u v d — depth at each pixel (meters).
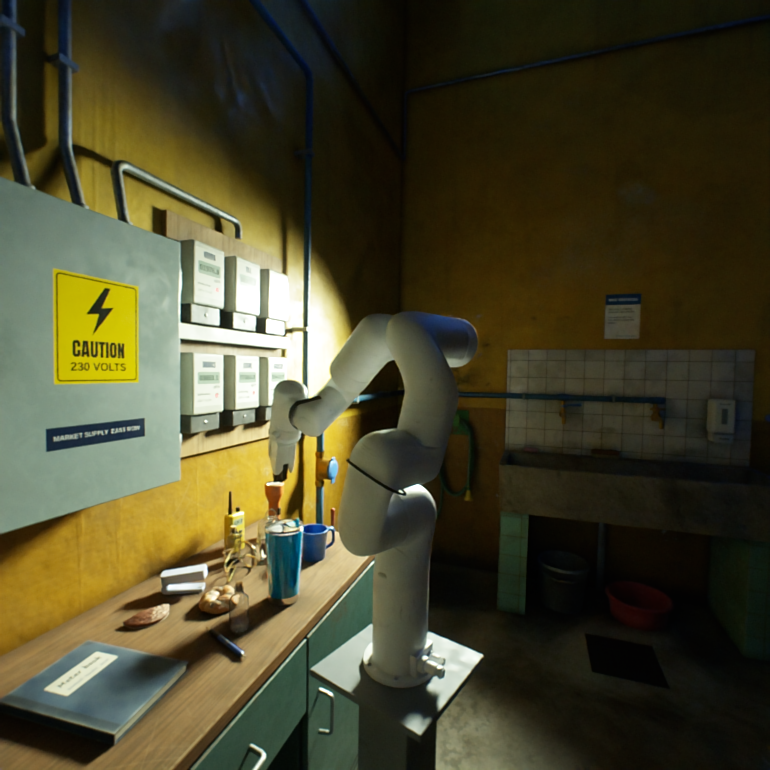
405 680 0.685
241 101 1.388
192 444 1.214
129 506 1.044
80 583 0.932
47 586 0.867
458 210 2.894
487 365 2.860
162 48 1.093
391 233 2.840
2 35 0.747
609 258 2.596
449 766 1.441
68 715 0.637
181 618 0.925
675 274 2.482
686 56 2.432
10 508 0.676
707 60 2.399
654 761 1.470
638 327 2.553
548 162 2.695
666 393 2.508
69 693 0.681
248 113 1.424
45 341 0.719
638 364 2.553
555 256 2.698
